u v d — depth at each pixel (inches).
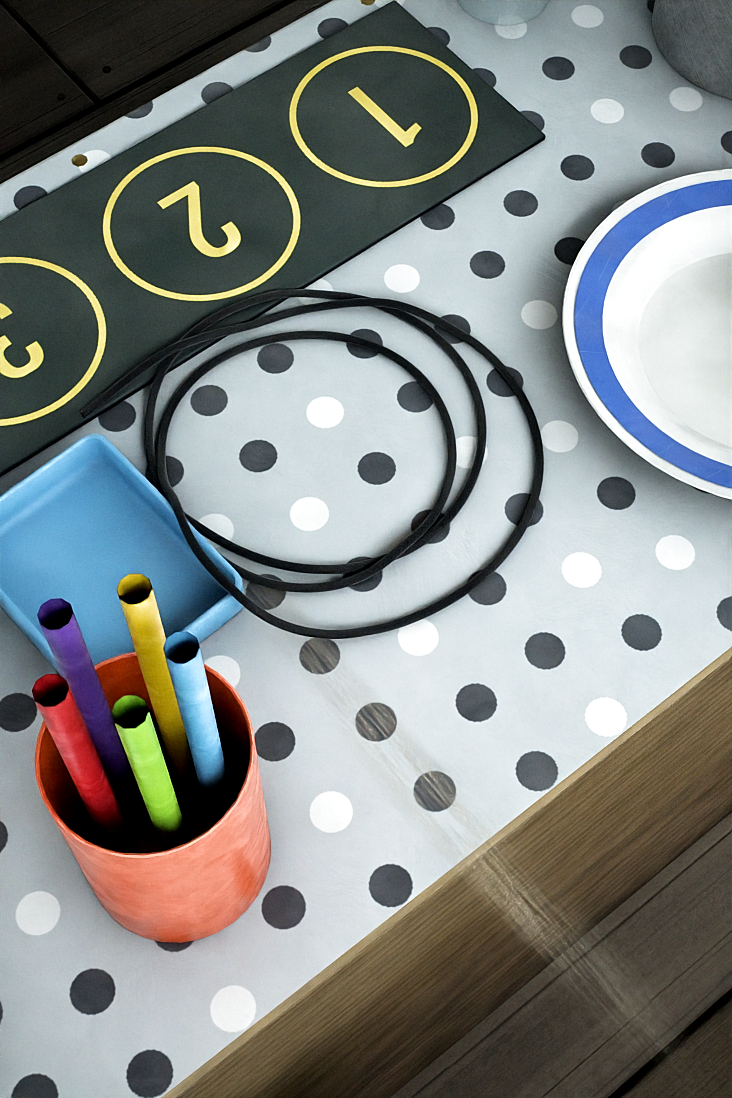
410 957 28.55
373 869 24.83
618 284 29.65
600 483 28.30
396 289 30.37
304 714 26.09
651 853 41.76
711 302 30.12
